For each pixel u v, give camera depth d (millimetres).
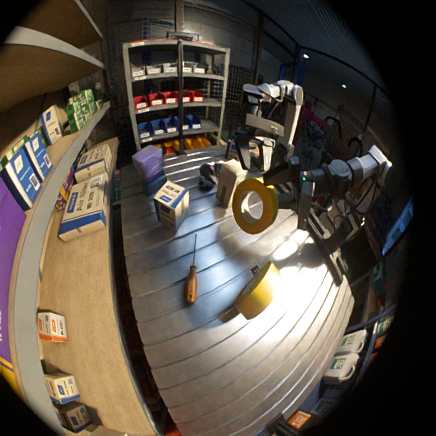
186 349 234
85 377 154
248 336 240
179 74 431
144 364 356
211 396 146
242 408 103
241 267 361
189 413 113
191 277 323
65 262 396
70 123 321
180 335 259
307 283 299
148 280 343
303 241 406
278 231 430
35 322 59
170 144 1385
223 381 171
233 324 266
